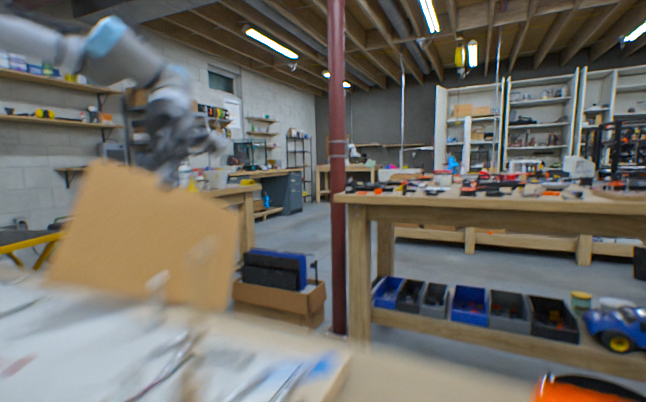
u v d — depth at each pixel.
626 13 4.588
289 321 1.992
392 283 1.845
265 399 0.226
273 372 0.254
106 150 3.577
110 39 0.505
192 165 4.865
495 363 1.672
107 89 3.499
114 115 3.832
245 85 5.903
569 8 3.748
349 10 4.180
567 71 6.142
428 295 1.760
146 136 0.507
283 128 7.089
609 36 5.129
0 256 2.746
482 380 0.268
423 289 1.668
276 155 6.873
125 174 0.404
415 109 7.359
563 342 1.318
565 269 3.014
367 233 1.540
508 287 2.620
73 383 0.251
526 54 6.247
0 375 0.265
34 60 3.173
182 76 0.602
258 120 6.256
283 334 0.342
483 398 0.249
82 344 0.303
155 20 4.029
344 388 0.260
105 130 3.747
